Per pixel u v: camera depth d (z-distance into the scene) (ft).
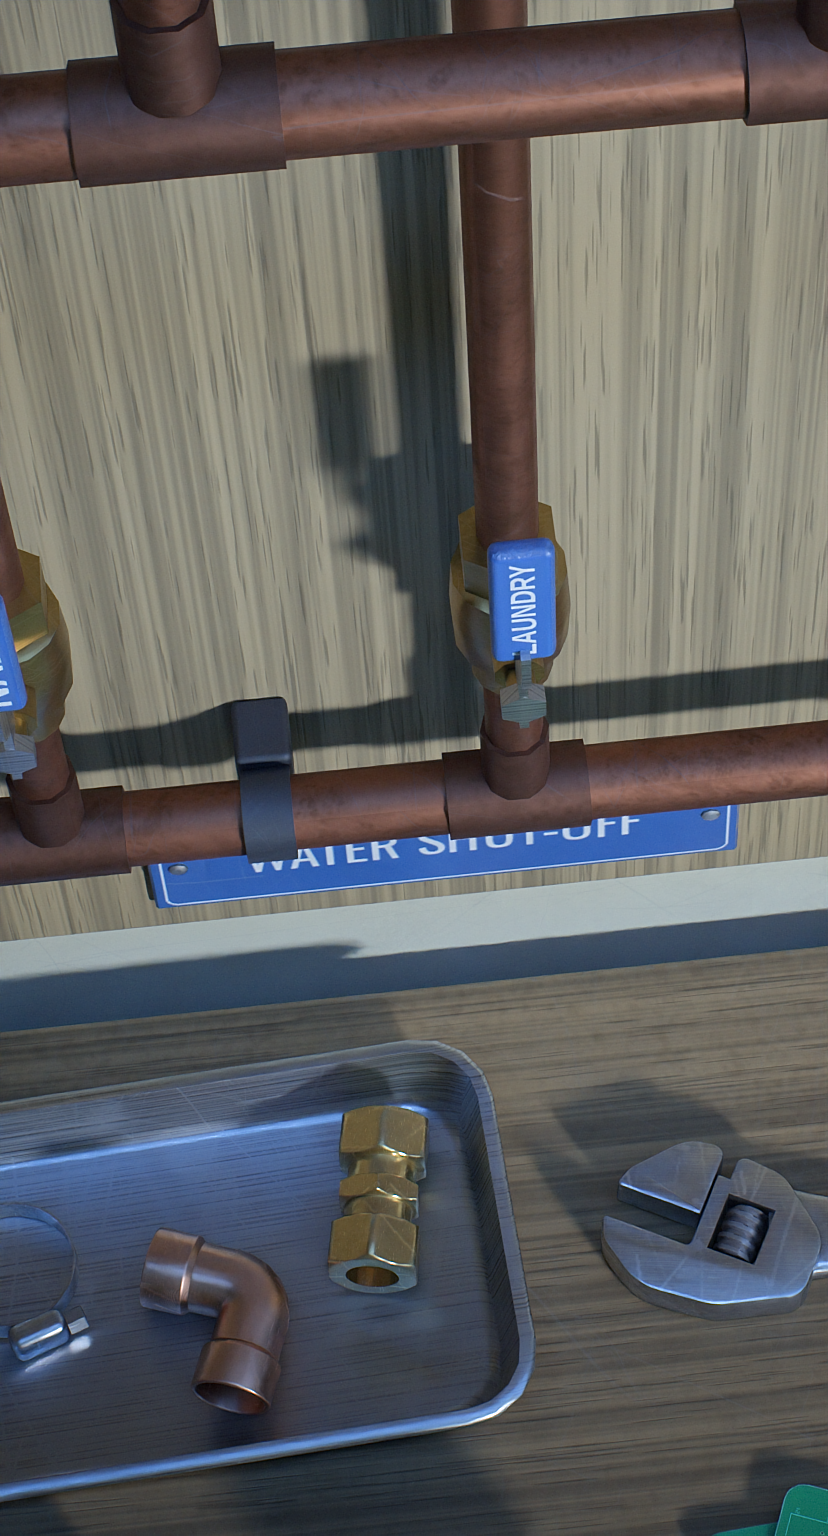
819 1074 3.894
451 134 2.333
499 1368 3.692
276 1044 3.920
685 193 2.882
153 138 2.303
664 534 3.279
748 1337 3.728
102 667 3.357
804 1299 3.740
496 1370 3.695
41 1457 3.654
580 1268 3.772
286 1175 3.824
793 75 2.324
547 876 3.781
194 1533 3.618
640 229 2.913
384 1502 3.634
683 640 3.431
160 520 3.173
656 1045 3.915
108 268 2.879
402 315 2.971
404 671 3.421
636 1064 3.903
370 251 2.898
